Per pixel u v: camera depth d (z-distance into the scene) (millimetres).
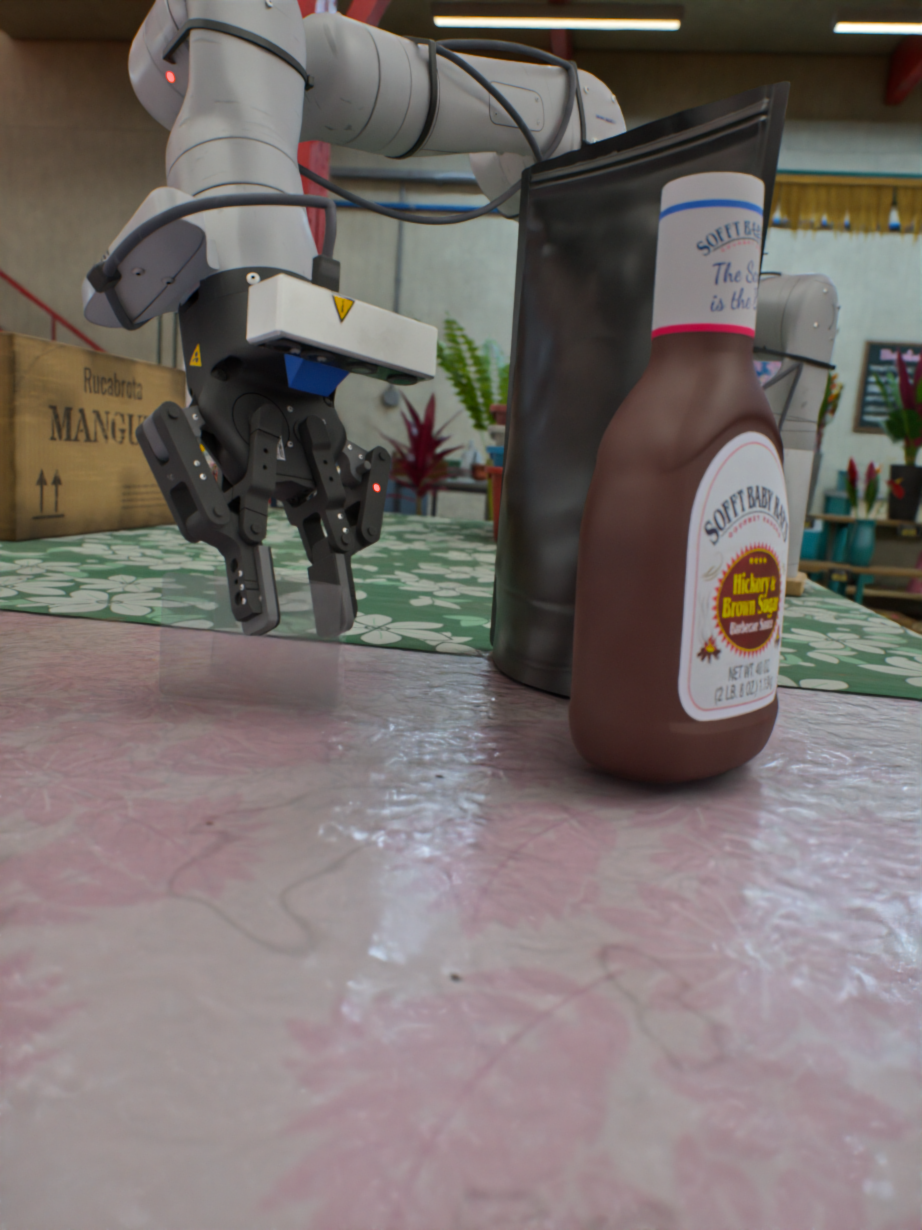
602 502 361
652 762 360
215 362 438
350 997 219
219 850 292
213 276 446
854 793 390
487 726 450
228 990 218
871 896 293
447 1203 160
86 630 600
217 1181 162
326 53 548
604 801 360
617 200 521
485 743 423
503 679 549
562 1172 169
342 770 373
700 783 388
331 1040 202
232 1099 182
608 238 522
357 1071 193
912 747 467
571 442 516
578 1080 195
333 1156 169
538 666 524
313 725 431
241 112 471
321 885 274
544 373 550
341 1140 173
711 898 284
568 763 403
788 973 243
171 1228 151
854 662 671
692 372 365
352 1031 206
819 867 312
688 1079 198
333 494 459
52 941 233
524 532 543
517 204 750
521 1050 204
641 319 489
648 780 369
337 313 405
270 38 485
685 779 370
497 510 1410
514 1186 165
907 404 4935
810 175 4117
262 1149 170
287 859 289
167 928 243
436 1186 164
